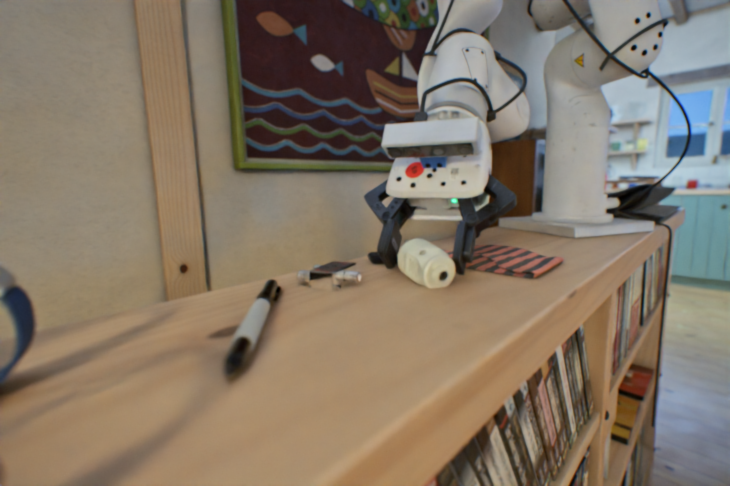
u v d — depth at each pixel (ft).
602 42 1.779
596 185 2.079
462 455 0.826
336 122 3.499
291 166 3.142
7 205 2.002
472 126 1.106
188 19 2.556
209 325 0.828
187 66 2.575
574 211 2.103
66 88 2.131
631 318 2.392
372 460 0.450
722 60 12.113
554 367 1.296
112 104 2.288
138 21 2.307
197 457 0.431
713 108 12.662
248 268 3.038
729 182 12.303
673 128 13.407
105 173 2.292
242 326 0.719
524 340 0.789
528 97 6.815
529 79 6.772
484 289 1.057
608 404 1.934
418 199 1.288
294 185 3.291
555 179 2.146
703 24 12.305
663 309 2.467
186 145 2.562
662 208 3.007
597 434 1.819
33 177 2.064
